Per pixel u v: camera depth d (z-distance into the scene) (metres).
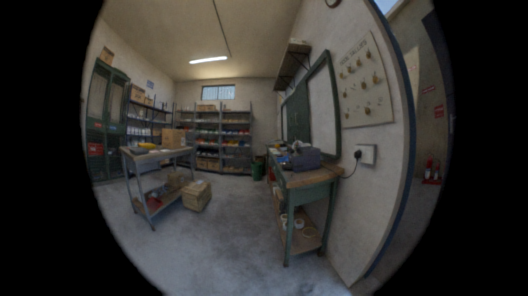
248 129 3.375
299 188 0.615
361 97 0.497
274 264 0.510
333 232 0.540
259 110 3.660
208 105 3.154
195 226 0.820
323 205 0.800
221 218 1.143
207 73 3.268
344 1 0.485
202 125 3.404
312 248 0.528
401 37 0.837
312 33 1.083
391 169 0.250
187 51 2.078
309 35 1.165
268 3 1.330
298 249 0.552
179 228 0.652
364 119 0.474
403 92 0.249
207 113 3.449
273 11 1.476
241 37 2.021
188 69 2.829
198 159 2.874
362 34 0.425
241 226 1.057
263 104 3.701
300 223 0.900
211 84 3.645
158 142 2.378
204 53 2.311
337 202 0.619
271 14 1.534
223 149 3.315
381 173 0.308
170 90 3.116
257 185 2.396
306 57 1.318
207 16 1.381
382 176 0.297
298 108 1.578
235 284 0.252
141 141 1.455
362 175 0.445
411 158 0.181
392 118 0.279
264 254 0.639
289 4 1.332
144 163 0.604
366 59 0.426
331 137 0.835
